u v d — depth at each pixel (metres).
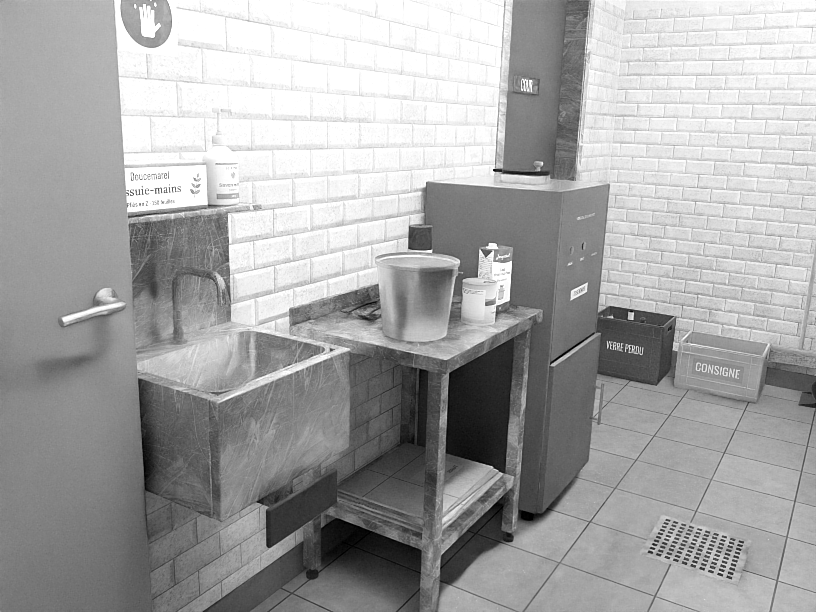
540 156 3.645
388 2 2.184
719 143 3.952
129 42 1.462
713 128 3.954
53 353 1.212
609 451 3.150
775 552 2.427
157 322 1.617
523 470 2.510
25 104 1.109
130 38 1.462
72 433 1.268
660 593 2.193
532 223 2.321
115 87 1.244
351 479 2.243
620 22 4.046
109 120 1.243
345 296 2.195
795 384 3.970
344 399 1.634
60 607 1.298
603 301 4.464
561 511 2.645
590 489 2.813
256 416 1.390
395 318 1.887
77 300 1.238
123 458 1.375
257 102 1.790
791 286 3.897
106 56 1.220
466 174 2.775
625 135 4.208
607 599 2.158
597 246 2.644
